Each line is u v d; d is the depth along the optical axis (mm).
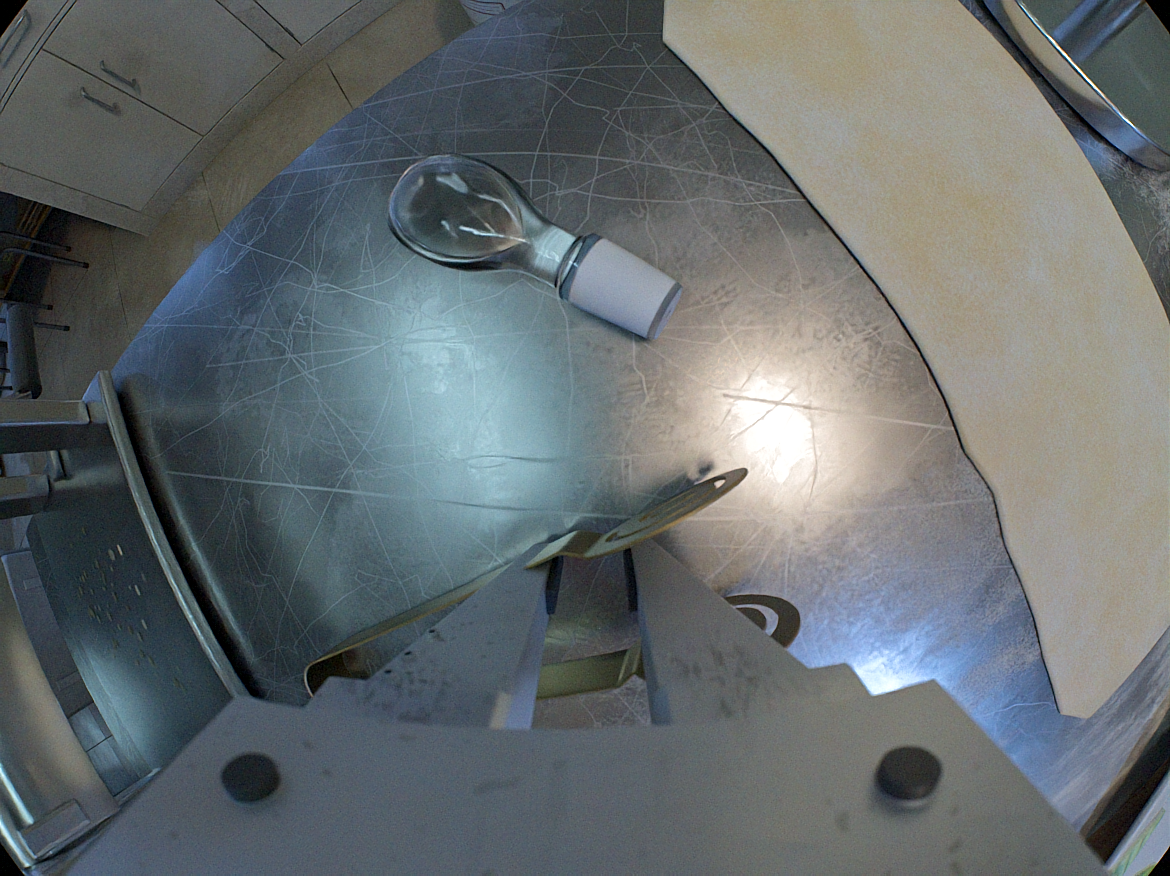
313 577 166
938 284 132
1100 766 124
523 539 155
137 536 165
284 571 168
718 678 68
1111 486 123
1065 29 97
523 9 148
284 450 166
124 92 721
